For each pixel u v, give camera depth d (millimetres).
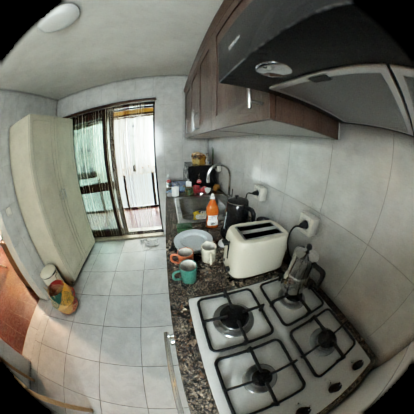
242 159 1186
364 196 331
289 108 312
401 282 161
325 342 274
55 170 1164
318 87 171
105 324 1033
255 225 668
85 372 498
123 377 603
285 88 223
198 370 282
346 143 364
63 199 1348
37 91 634
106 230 2340
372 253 298
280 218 814
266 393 190
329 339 278
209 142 2055
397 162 187
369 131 259
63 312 911
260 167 955
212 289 575
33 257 964
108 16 251
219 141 1656
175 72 1486
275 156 789
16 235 736
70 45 341
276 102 300
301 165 613
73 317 969
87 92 1324
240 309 456
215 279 624
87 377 461
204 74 799
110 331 980
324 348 262
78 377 412
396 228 212
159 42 774
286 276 484
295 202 686
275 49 109
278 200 818
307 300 472
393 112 93
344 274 407
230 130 730
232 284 597
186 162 2050
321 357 245
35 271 940
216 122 690
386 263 237
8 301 557
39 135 785
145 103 1730
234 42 154
